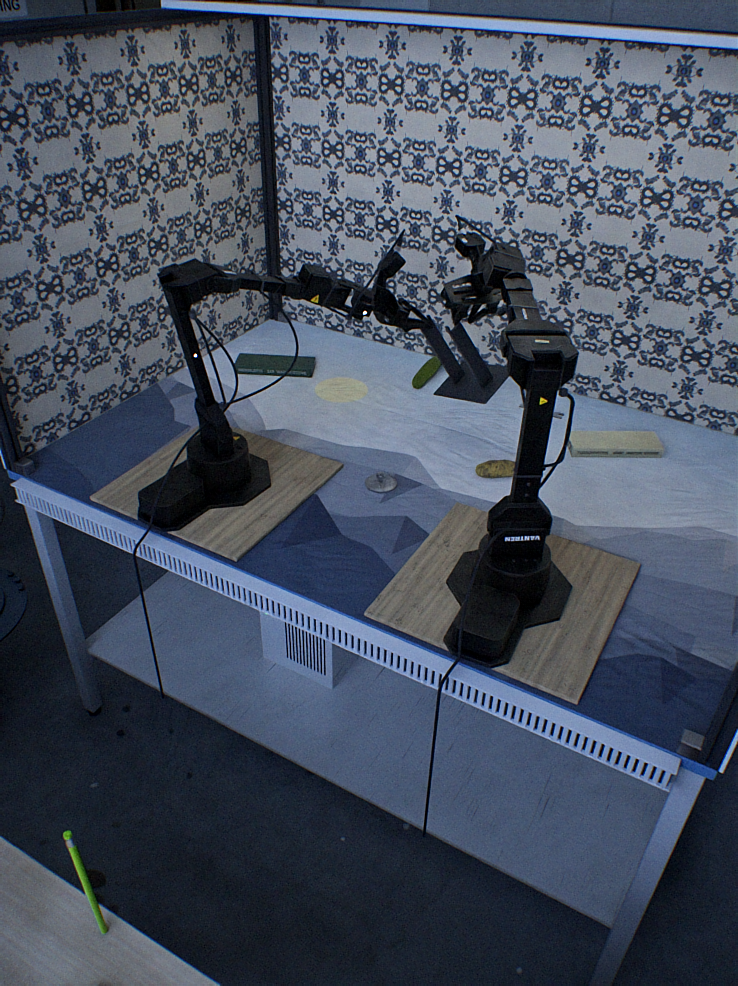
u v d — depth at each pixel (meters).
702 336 1.765
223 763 2.016
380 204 2.006
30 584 2.555
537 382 1.127
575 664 1.234
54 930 0.840
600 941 1.668
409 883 1.766
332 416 1.878
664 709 1.176
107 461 1.702
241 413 1.882
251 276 1.445
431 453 1.752
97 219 1.678
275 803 1.925
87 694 2.069
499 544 1.302
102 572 2.610
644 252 1.738
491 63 1.700
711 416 1.846
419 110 1.833
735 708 1.027
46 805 1.906
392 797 1.687
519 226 1.852
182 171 1.851
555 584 1.374
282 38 1.913
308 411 1.896
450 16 1.371
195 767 2.004
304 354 2.154
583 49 1.597
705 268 1.690
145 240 1.817
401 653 1.264
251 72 1.950
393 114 1.869
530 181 1.786
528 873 1.553
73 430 1.804
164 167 1.798
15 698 2.172
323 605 1.350
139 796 1.933
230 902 1.723
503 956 1.640
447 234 1.954
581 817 1.655
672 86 1.550
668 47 1.520
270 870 1.785
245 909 1.711
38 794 1.930
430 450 1.762
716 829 1.886
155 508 1.474
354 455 1.739
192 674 1.958
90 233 1.673
